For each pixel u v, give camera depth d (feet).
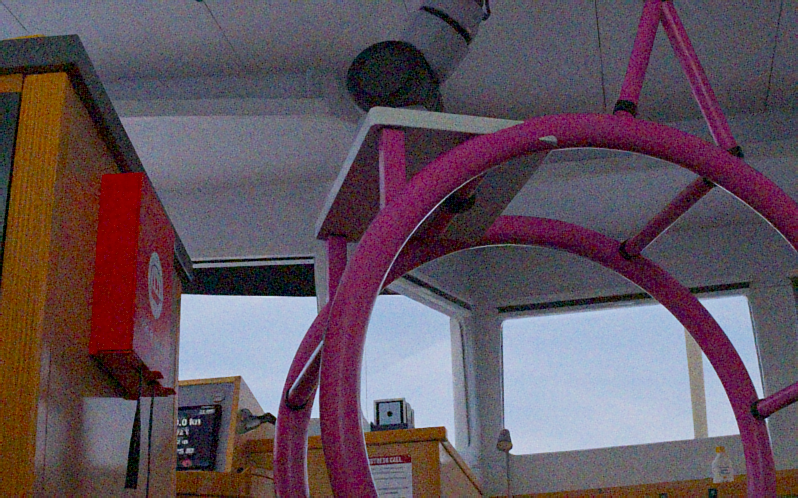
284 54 10.583
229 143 11.047
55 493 3.444
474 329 13.431
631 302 13.020
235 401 10.158
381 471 9.967
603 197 12.421
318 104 10.603
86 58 3.840
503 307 13.394
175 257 5.290
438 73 5.795
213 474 7.837
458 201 5.305
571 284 13.406
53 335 3.522
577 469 12.609
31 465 3.248
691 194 5.357
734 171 5.058
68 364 3.665
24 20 9.733
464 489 11.271
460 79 11.159
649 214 12.872
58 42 3.733
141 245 4.113
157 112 10.494
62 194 3.662
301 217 11.769
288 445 5.239
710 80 11.289
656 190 12.284
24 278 3.463
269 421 10.137
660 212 5.643
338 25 10.192
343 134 10.952
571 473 12.607
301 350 5.452
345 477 4.113
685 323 6.073
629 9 10.105
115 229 4.086
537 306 13.310
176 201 11.891
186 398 10.305
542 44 10.621
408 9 10.013
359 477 4.117
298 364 5.411
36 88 3.716
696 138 5.069
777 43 10.641
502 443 12.439
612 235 13.409
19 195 3.570
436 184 4.643
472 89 11.345
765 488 5.754
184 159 11.324
